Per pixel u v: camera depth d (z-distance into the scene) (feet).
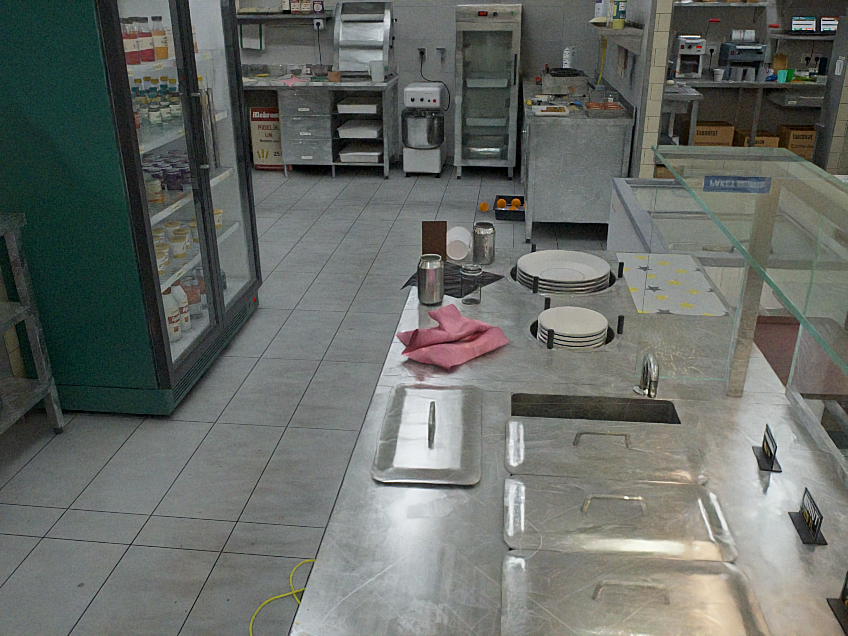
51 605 7.028
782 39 22.054
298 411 10.320
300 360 11.752
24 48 8.299
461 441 4.172
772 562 3.314
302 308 13.686
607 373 4.980
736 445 4.178
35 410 10.365
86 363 9.906
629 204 9.179
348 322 13.094
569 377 4.932
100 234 9.122
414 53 23.775
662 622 2.963
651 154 15.558
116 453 9.386
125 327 9.615
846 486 3.729
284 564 7.548
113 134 8.593
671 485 3.815
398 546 3.434
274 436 9.740
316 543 7.838
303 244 17.166
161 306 9.532
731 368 4.607
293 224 18.654
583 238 17.473
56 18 8.127
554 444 4.145
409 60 23.877
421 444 4.146
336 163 23.019
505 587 3.168
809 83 20.957
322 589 3.186
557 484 3.810
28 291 8.985
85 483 8.807
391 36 22.997
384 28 22.588
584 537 3.437
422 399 4.604
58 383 10.088
